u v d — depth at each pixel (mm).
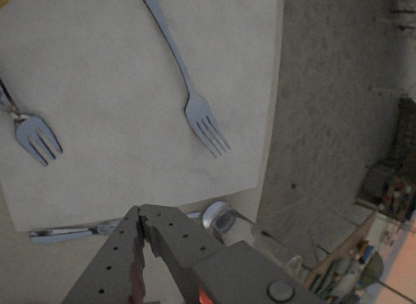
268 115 276
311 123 1620
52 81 143
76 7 133
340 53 1619
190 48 195
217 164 254
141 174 208
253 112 260
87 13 140
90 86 161
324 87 1596
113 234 79
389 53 2468
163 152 214
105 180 191
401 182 2300
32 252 167
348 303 635
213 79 218
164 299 283
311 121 1613
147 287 258
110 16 150
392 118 3274
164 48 183
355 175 2640
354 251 989
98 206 194
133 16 159
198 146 233
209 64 211
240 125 255
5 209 145
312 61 1427
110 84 169
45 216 167
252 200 310
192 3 181
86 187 183
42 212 165
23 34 118
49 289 184
